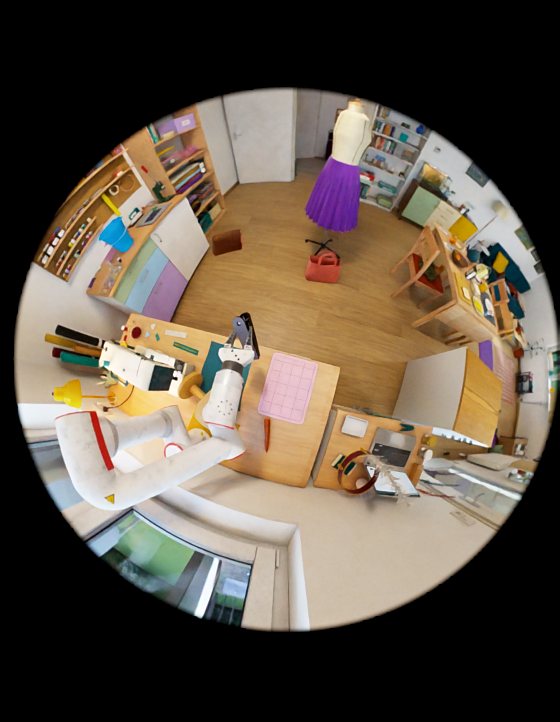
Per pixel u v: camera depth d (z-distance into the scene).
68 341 0.603
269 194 2.004
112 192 0.488
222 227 1.850
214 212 1.691
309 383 0.769
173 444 0.517
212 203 1.684
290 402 0.755
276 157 1.562
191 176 0.986
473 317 0.887
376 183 1.622
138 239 0.806
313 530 0.400
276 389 0.764
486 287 0.819
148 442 0.612
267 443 0.708
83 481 0.118
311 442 0.727
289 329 1.596
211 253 1.763
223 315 1.618
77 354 0.706
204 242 1.580
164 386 0.565
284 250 1.761
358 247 1.795
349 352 1.564
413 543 0.273
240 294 1.657
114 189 0.485
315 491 0.682
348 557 0.268
